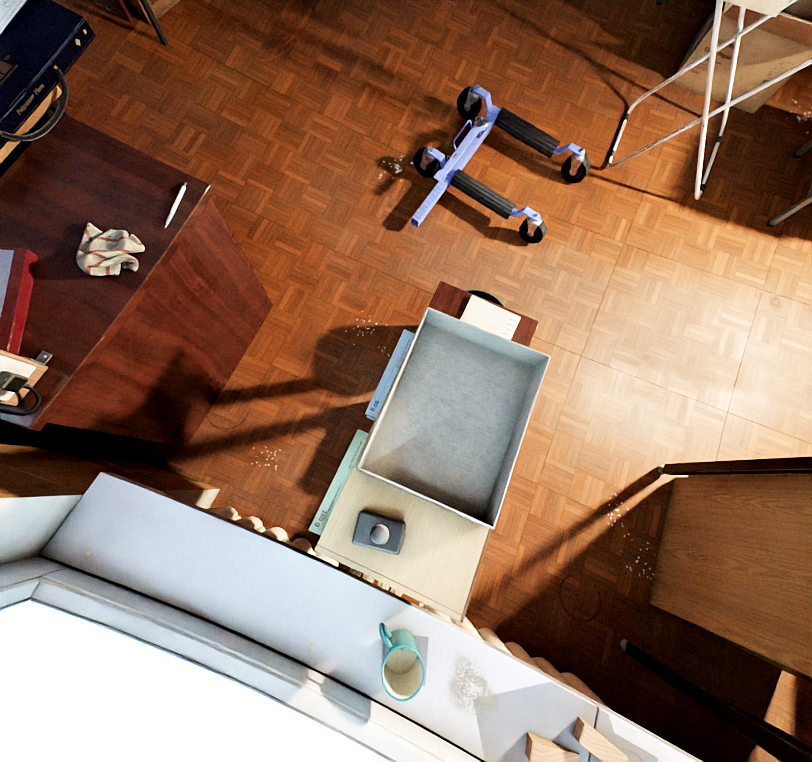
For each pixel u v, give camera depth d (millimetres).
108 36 2050
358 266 1875
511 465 688
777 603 1204
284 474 1618
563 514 1661
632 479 1719
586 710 864
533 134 1971
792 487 1291
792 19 1845
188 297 1242
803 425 1829
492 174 2050
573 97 2188
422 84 2145
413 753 764
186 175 1133
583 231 2005
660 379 1839
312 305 1809
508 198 2023
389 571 691
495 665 868
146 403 1276
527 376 794
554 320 1878
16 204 1074
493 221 1986
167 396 1357
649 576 1630
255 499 1588
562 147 1981
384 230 1931
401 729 793
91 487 898
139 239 1077
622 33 2298
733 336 1914
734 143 2172
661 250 2004
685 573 1504
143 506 894
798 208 1953
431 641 869
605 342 1867
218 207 1890
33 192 1085
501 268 1927
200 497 1449
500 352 801
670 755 860
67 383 979
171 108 1991
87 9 2073
